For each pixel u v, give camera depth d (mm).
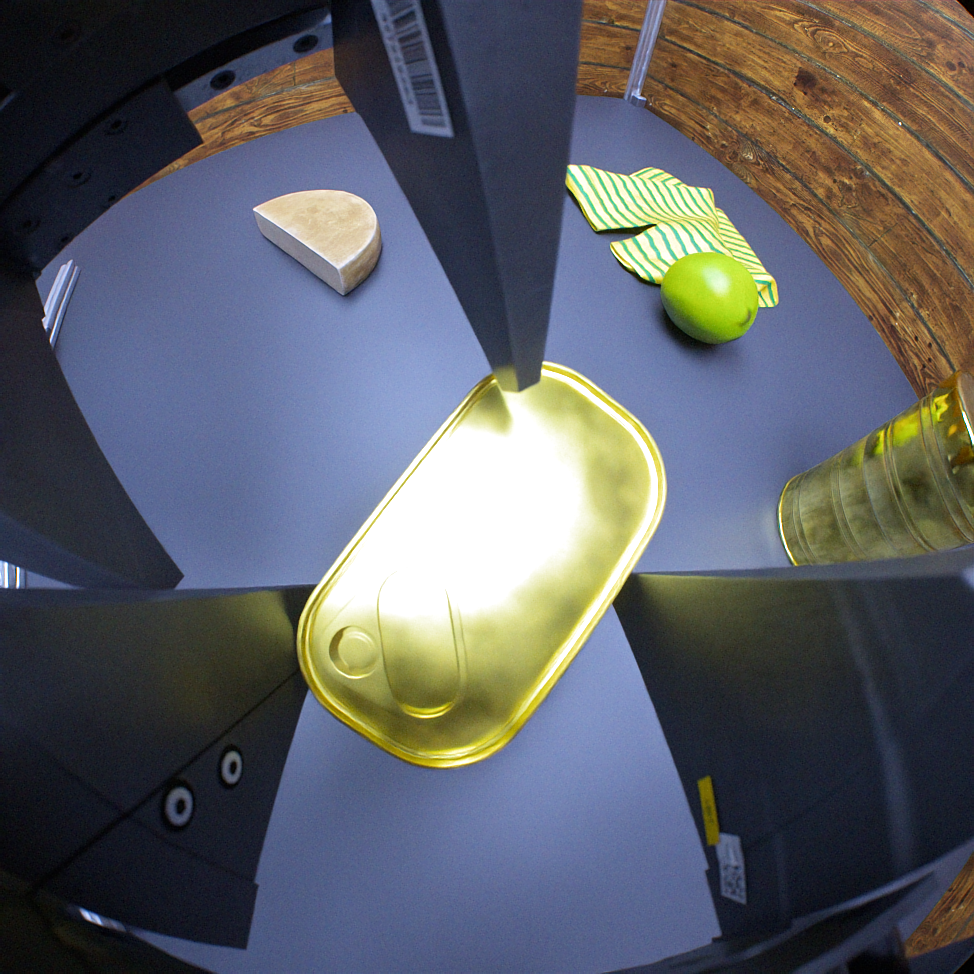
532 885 146
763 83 260
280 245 280
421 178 58
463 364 246
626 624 97
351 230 254
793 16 154
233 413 231
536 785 167
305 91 347
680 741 63
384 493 216
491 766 170
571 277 279
